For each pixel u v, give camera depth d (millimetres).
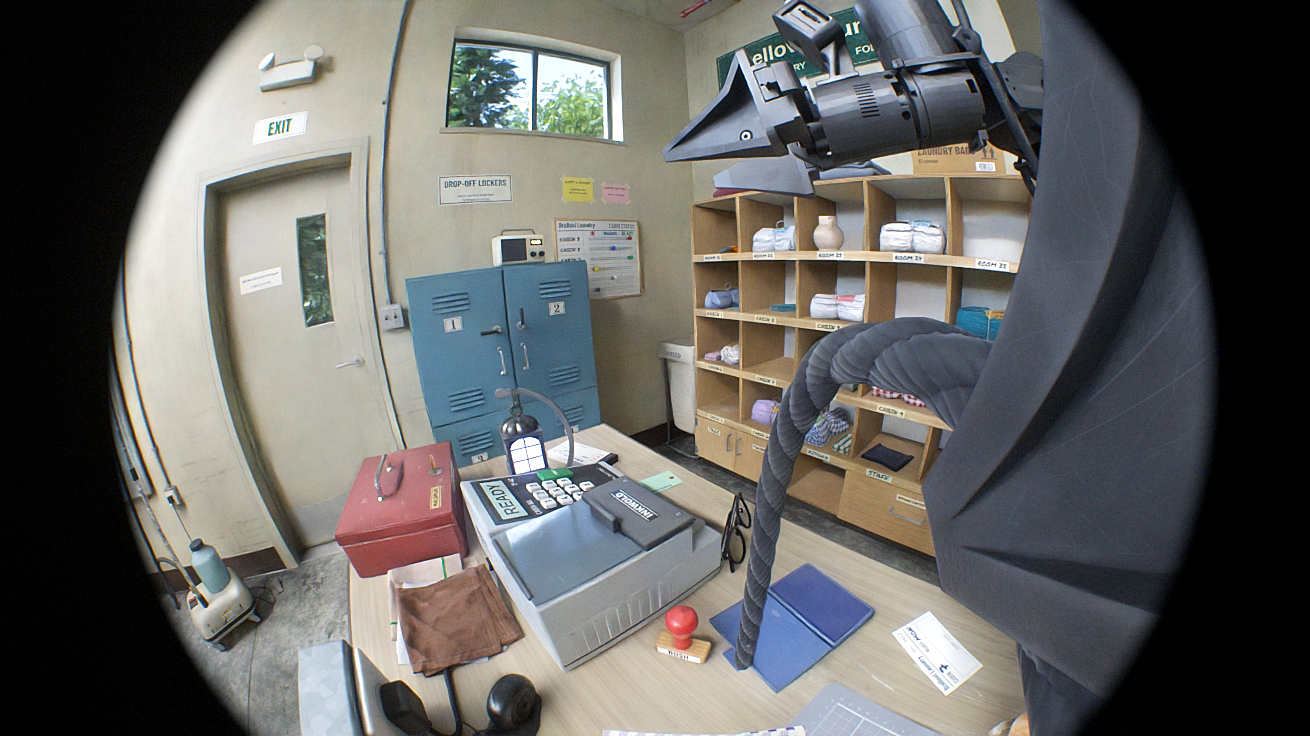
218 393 886
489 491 411
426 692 225
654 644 303
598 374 2311
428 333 1251
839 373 55
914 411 1283
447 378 1332
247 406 1093
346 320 1430
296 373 1281
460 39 1339
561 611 261
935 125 146
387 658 250
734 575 411
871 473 1469
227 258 897
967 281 1302
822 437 1712
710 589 392
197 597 477
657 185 2300
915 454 1528
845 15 1239
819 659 267
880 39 142
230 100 554
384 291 1428
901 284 1568
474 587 361
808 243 1597
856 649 277
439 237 1548
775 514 113
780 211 1966
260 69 575
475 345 1386
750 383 2055
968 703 171
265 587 959
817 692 240
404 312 1514
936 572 1242
